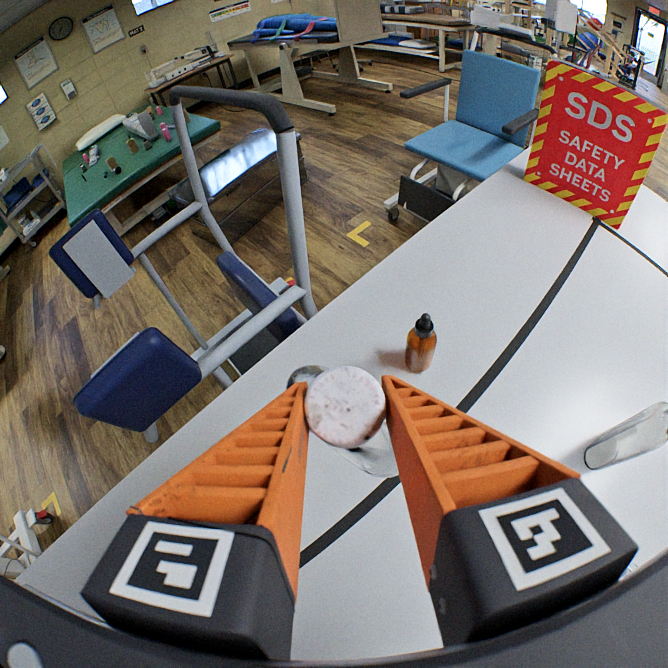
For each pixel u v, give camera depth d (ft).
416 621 0.932
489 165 4.012
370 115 8.489
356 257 5.502
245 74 11.806
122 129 7.923
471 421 0.275
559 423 1.251
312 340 1.655
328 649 0.903
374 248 5.557
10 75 4.777
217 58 9.285
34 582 1.007
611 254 1.681
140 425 1.848
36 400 4.934
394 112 8.469
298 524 0.250
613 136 1.339
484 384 1.411
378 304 1.712
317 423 0.355
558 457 1.176
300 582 1.078
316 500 1.258
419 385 1.459
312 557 1.132
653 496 0.940
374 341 1.605
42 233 8.785
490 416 1.333
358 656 0.873
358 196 6.372
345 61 9.493
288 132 1.421
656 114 0.987
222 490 0.203
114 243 2.650
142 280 6.076
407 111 8.443
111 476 4.013
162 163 5.906
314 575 1.090
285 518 0.205
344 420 0.355
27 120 6.535
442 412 0.313
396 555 1.097
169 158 5.948
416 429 0.284
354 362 1.562
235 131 9.227
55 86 6.559
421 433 0.285
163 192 7.870
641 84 12.578
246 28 10.072
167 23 7.835
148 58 8.482
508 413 1.324
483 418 1.334
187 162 2.714
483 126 4.577
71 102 7.499
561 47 3.465
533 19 13.458
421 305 1.674
